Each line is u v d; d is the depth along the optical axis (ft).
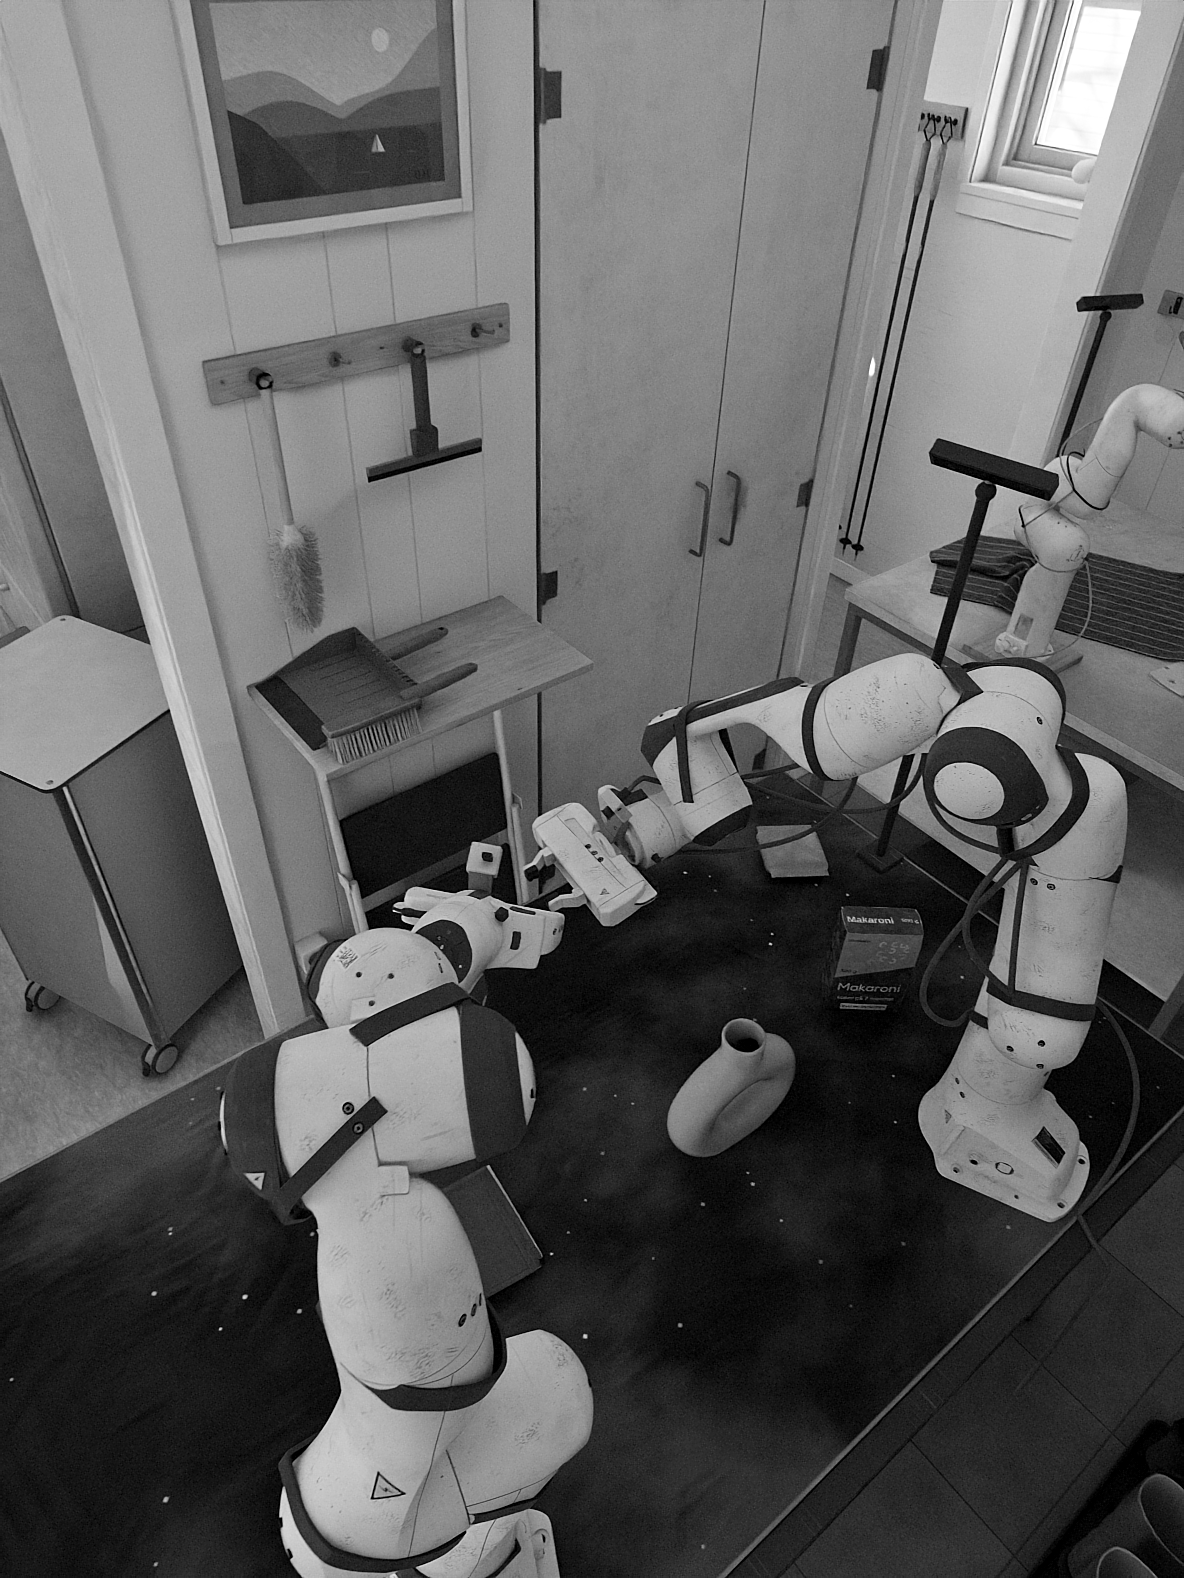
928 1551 5.700
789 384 7.376
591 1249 4.273
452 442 5.889
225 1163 4.523
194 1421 3.759
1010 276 10.602
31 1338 3.960
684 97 5.642
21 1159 7.324
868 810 4.397
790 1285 4.180
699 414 6.981
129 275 4.440
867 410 12.612
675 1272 4.209
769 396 7.313
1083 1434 6.158
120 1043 8.078
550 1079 4.884
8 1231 4.272
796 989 5.325
